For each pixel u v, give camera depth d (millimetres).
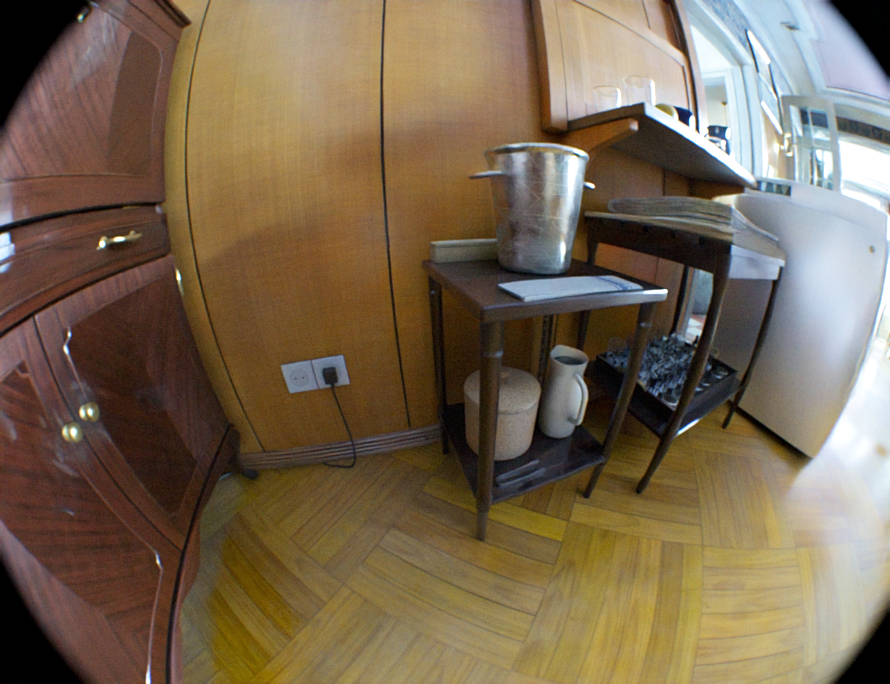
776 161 972
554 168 360
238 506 592
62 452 95
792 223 478
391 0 338
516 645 342
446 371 810
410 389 799
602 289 365
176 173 370
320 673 257
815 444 454
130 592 107
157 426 328
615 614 361
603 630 336
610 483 687
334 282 619
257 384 649
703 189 753
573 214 412
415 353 758
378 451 831
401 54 427
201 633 232
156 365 356
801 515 342
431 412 855
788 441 576
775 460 570
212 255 489
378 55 415
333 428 775
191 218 433
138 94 154
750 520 433
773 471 536
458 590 464
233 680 167
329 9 309
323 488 701
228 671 181
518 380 605
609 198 735
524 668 294
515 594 447
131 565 140
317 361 672
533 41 469
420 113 510
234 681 166
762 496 479
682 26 423
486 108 541
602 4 389
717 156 442
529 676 277
